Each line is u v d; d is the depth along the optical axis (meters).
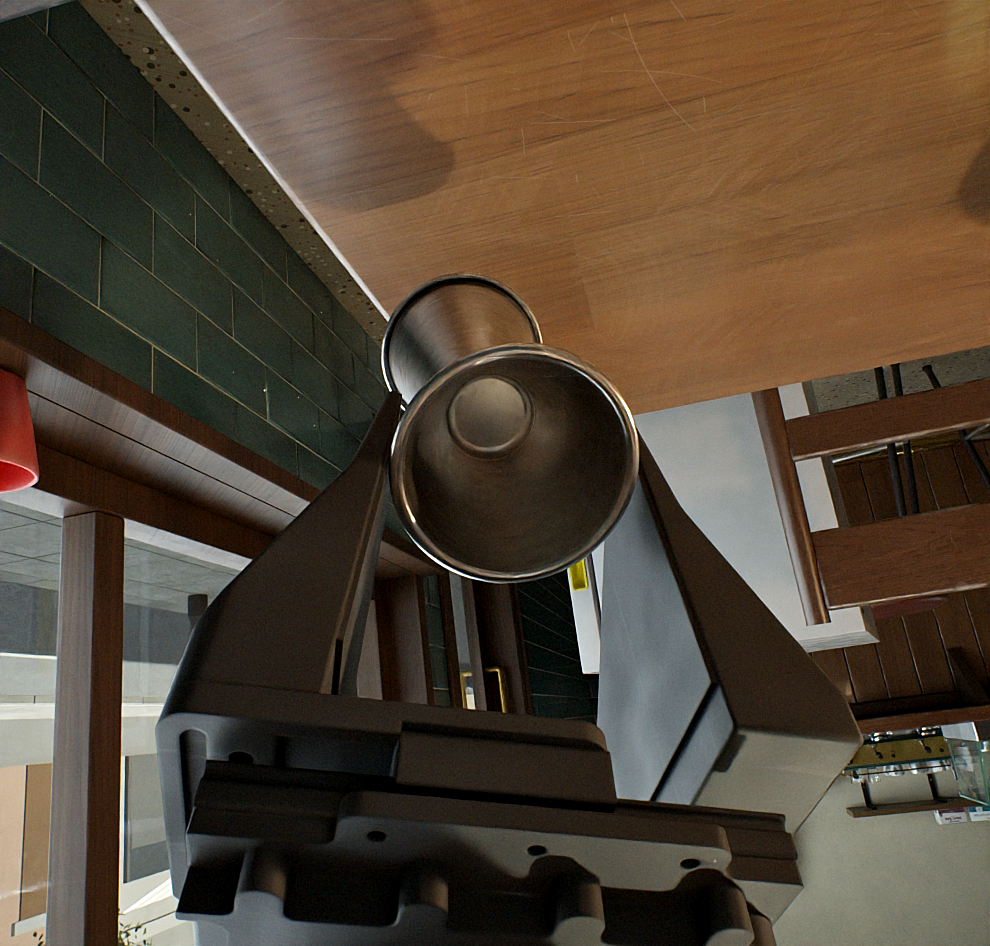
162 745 0.107
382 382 1.974
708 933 0.104
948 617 2.736
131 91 1.097
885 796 4.487
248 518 1.321
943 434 2.907
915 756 4.102
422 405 0.147
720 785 0.125
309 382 1.521
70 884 0.884
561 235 0.313
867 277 0.376
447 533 0.164
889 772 4.128
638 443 0.157
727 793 0.126
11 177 0.839
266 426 1.310
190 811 0.120
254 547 1.372
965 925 4.246
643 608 0.154
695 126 0.263
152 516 1.110
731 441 1.343
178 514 1.171
